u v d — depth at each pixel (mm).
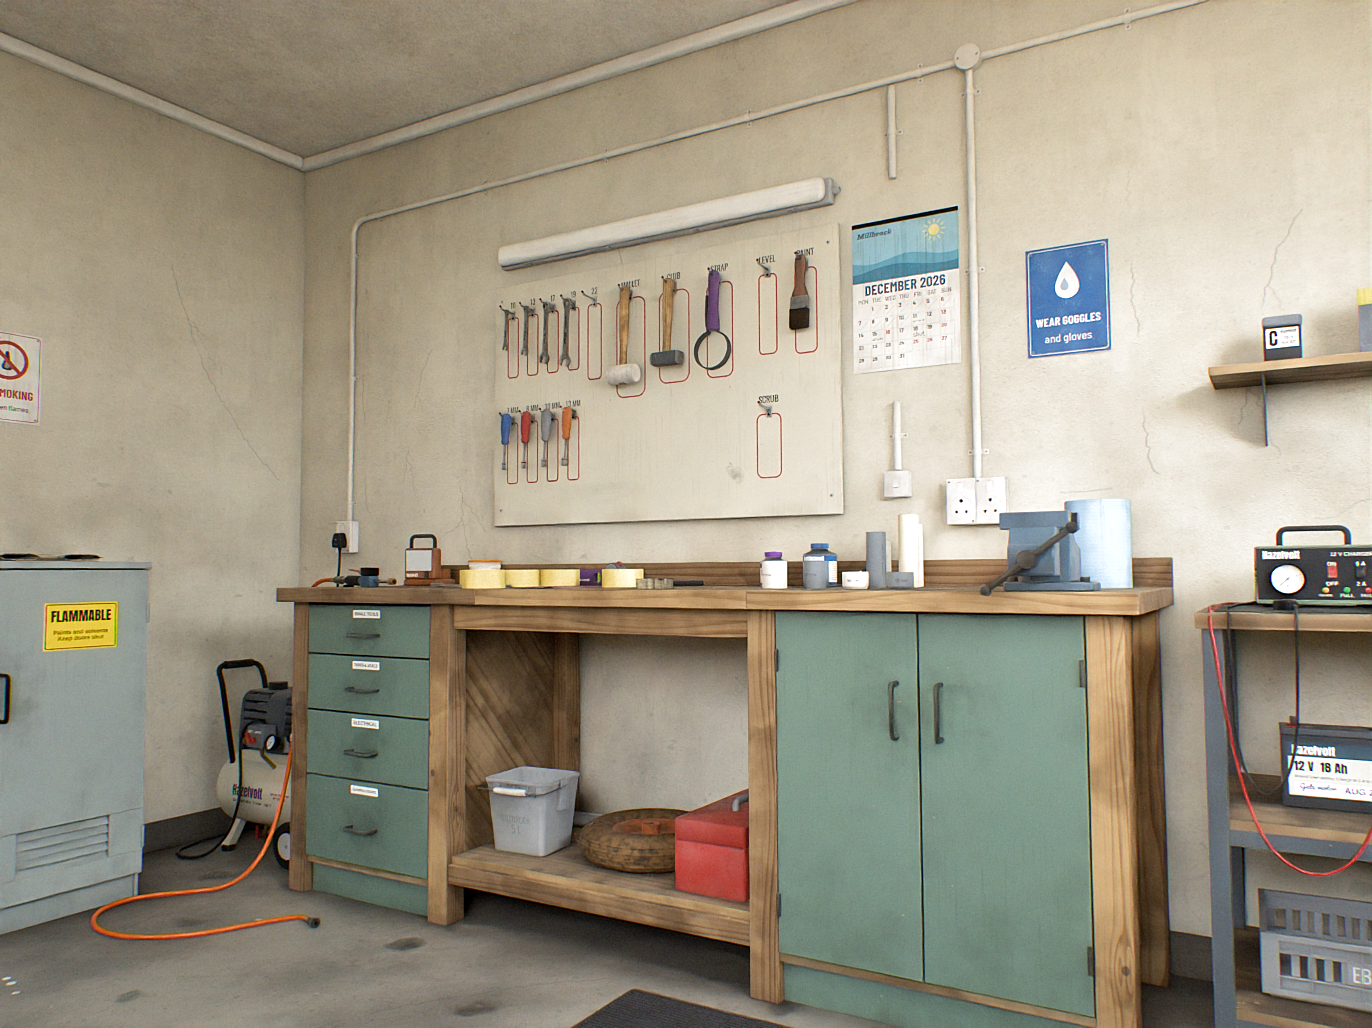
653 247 3194
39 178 3199
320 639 3005
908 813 2070
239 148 3821
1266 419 2256
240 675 3749
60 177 3254
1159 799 2302
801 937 2177
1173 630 2384
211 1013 2169
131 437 3425
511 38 3140
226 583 3713
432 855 2735
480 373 3545
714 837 2376
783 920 2200
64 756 2774
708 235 3092
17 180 3142
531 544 3391
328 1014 2162
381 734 2856
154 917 2779
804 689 2200
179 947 2555
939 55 2744
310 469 3981
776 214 2951
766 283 2944
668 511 3079
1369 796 1897
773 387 2916
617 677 3188
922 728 2063
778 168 2980
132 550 3415
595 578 3165
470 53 3230
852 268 2839
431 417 3656
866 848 2112
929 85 2754
